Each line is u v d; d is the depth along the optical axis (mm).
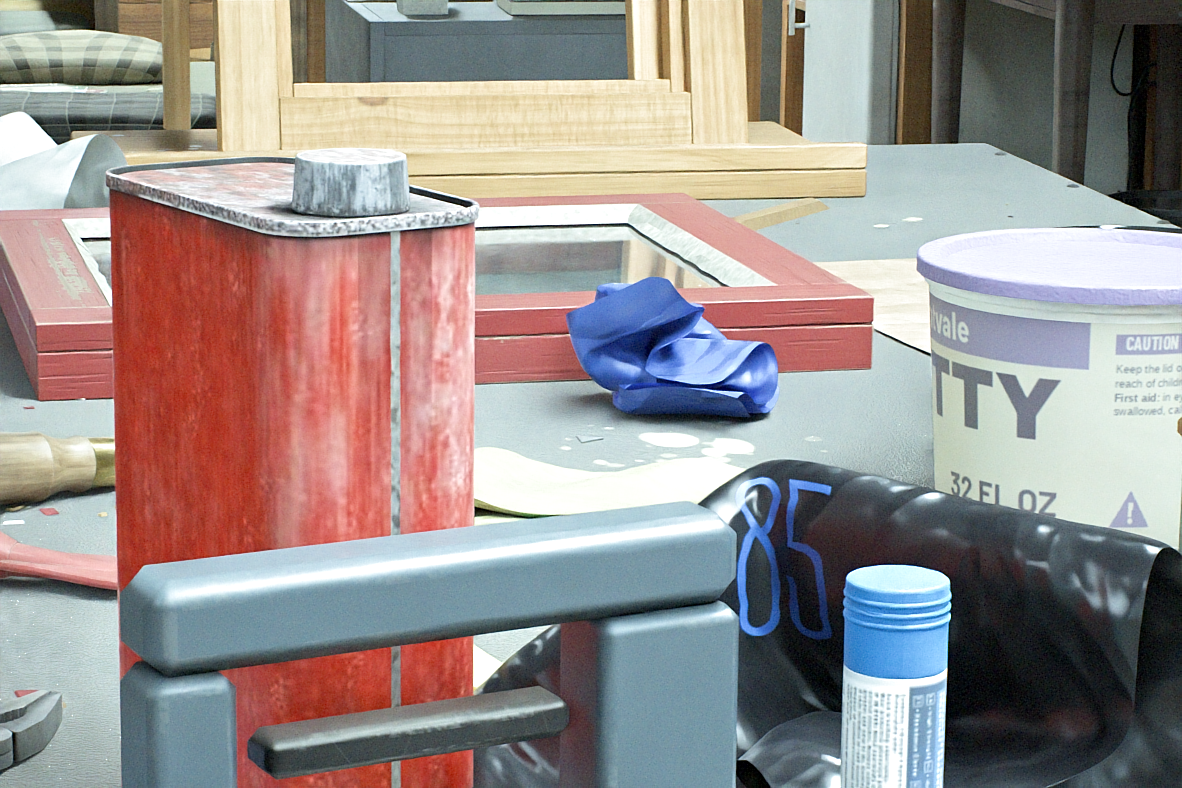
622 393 1399
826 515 924
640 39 2109
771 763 881
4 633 1087
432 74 4840
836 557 923
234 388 814
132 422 865
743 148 2036
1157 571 898
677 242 1694
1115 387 1170
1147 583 908
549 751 928
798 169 2046
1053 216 1988
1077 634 879
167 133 2190
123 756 762
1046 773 877
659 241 1718
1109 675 876
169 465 850
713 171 2037
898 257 1837
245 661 754
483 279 1756
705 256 1647
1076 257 1241
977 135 6645
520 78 4865
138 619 744
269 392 798
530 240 1771
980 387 1194
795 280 1558
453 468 817
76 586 1145
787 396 1468
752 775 915
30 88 6297
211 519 832
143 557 869
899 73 6575
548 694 802
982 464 1200
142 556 869
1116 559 874
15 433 1251
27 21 7194
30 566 1132
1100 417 1174
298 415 795
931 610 797
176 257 833
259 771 825
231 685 754
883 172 2168
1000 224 1956
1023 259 1235
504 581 778
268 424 800
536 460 1340
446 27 4829
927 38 6539
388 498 809
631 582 795
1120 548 876
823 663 945
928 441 1381
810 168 2047
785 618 945
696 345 1426
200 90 6417
